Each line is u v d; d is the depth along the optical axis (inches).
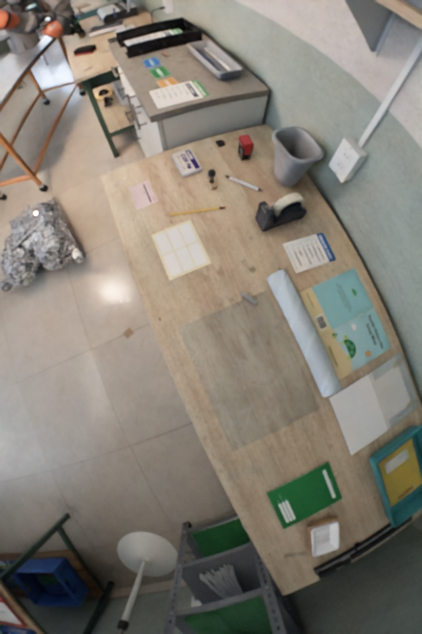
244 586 32.46
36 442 52.65
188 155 32.07
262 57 26.30
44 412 54.17
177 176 32.10
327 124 24.45
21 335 57.62
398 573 24.32
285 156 25.57
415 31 8.54
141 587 44.35
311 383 27.27
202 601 31.63
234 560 33.81
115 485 51.24
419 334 25.02
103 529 48.72
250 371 27.55
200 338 28.19
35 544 34.00
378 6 8.37
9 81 39.02
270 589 22.92
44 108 74.40
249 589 32.27
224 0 22.86
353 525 23.71
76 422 53.94
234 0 21.45
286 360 27.75
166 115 28.18
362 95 17.62
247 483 25.22
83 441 53.12
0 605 18.26
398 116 15.60
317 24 15.54
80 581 38.69
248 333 28.30
